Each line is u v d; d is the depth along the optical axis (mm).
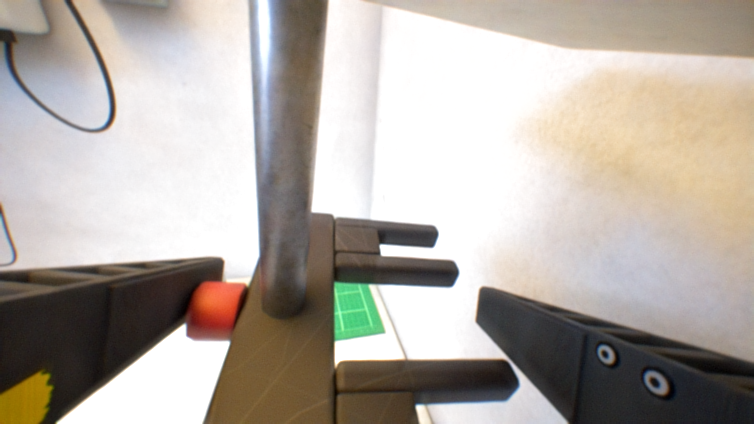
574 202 151
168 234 524
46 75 392
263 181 53
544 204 170
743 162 93
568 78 151
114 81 413
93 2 373
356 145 539
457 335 278
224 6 407
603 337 51
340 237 107
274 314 72
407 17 358
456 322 278
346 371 64
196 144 473
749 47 54
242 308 74
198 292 72
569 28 70
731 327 98
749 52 57
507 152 198
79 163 445
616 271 133
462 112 250
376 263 98
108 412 332
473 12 75
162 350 411
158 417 330
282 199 54
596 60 137
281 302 70
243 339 66
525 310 72
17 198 445
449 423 303
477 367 71
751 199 92
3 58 375
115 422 323
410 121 366
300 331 71
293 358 65
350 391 62
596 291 142
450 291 287
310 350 67
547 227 169
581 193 147
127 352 54
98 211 480
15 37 351
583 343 54
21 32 369
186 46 416
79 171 449
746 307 94
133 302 54
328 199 571
